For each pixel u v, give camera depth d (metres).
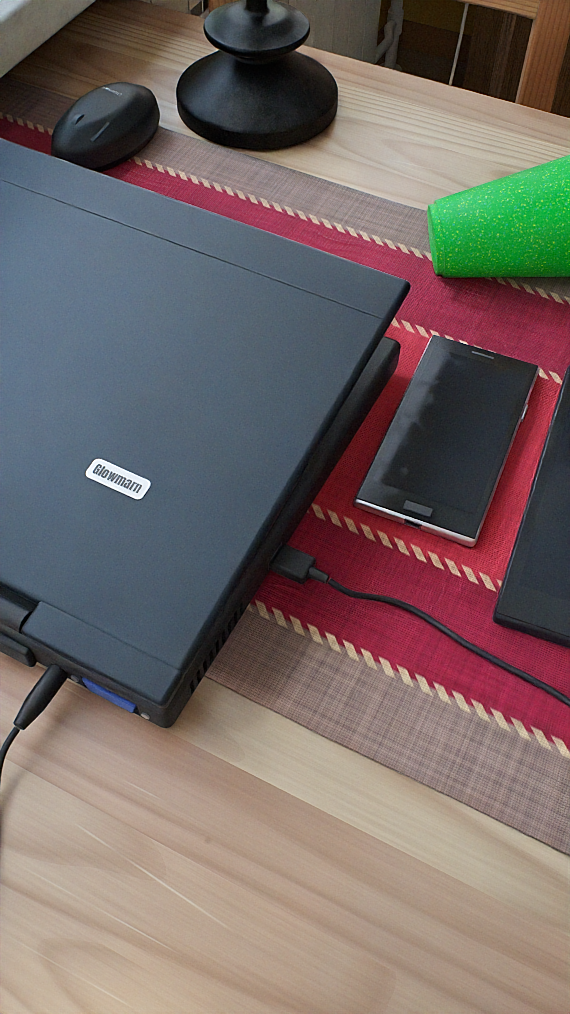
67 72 0.769
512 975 0.376
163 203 0.548
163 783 0.421
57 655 0.429
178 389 0.483
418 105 0.746
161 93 0.752
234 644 0.460
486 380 0.555
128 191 0.554
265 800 0.416
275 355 0.490
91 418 0.477
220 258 0.524
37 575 0.436
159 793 0.418
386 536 0.500
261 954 0.379
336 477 0.523
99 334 0.503
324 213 0.661
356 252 0.637
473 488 0.507
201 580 0.430
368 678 0.450
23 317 0.512
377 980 0.374
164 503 0.451
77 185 0.559
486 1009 0.369
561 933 0.385
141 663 0.413
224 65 0.703
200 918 0.387
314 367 0.485
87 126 0.668
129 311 0.510
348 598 0.477
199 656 0.430
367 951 0.380
